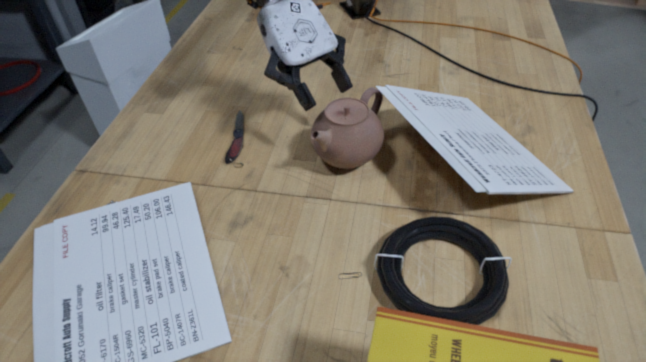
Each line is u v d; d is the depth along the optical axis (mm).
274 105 905
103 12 2510
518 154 749
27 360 552
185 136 847
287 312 589
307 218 698
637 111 2128
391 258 605
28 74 2213
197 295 599
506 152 736
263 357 548
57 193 754
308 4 709
